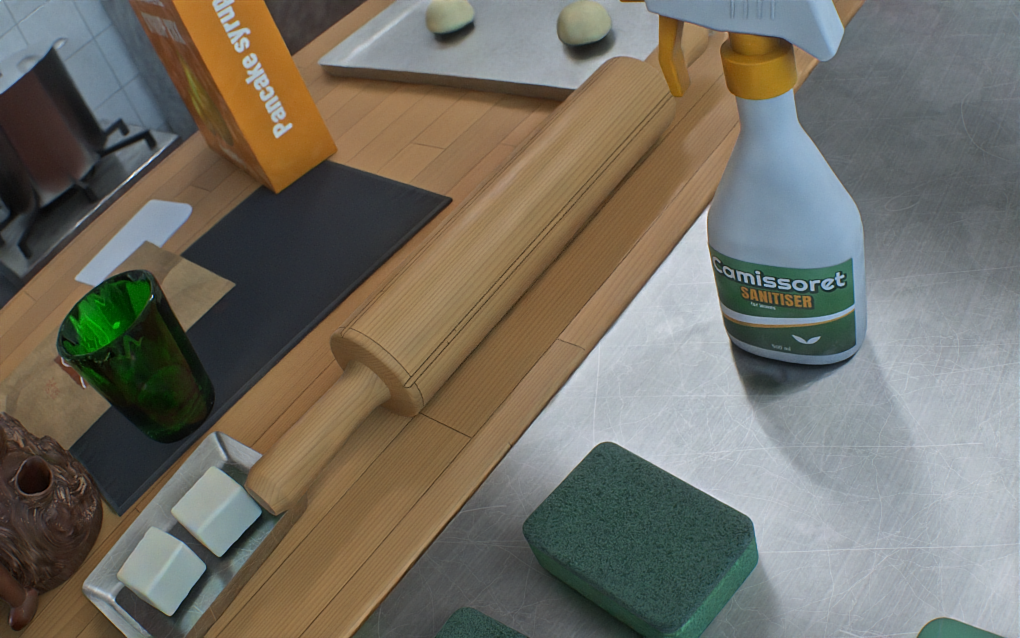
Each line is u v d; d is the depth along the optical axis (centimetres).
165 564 46.2
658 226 58.8
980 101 58.0
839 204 40.2
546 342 54.3
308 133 76.5
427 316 50.2
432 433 51.8
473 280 52.0
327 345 60.5
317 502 50.6
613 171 59.2
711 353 49.6
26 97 186.5
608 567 38.3
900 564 36.8
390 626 43.1
